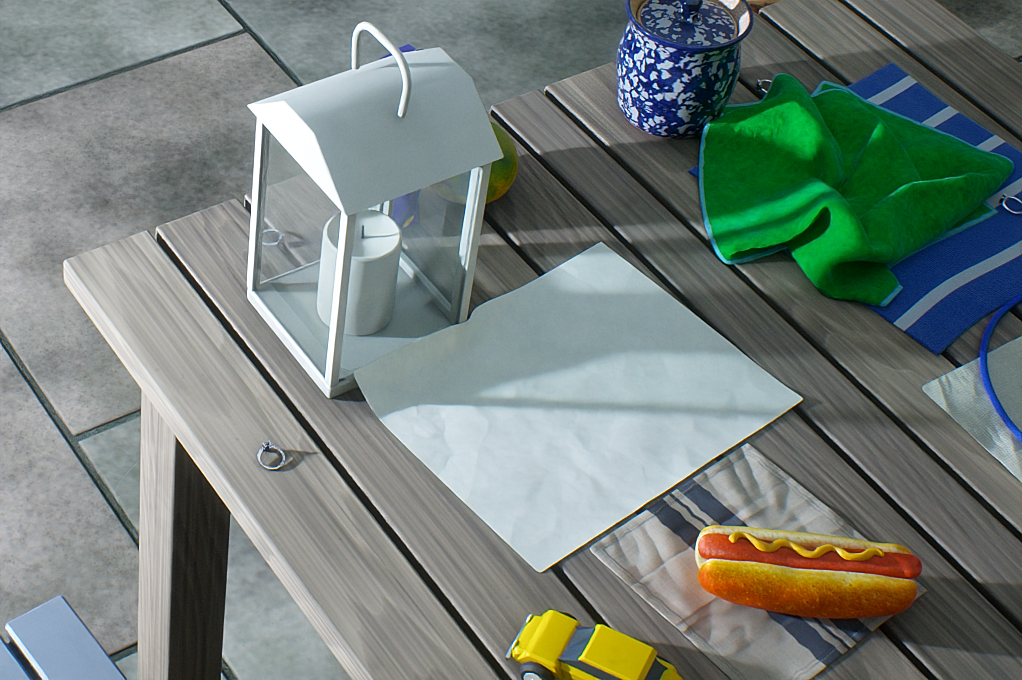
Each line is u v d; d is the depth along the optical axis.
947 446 1.561
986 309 1.673
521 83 3.052
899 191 1.716
